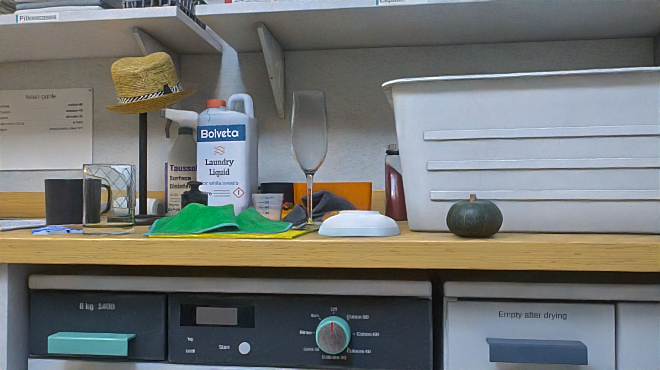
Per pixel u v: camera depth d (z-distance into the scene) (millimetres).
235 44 1273
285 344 728
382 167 1303
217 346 740
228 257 688
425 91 775
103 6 1173
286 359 728
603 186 741
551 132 745
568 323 683
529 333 689
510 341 678
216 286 744
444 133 774
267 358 731
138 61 1092
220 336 740
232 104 1137
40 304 774
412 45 1288
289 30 1167
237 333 737
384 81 1306
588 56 1248
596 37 1228
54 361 774
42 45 1275
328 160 1320
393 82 777
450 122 773
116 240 707
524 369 689
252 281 738
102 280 765
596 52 1246
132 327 756
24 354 781
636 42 1235
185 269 830
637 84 721
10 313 753
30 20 1110
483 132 763
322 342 699
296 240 678
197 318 743
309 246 675
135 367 759
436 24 1129
